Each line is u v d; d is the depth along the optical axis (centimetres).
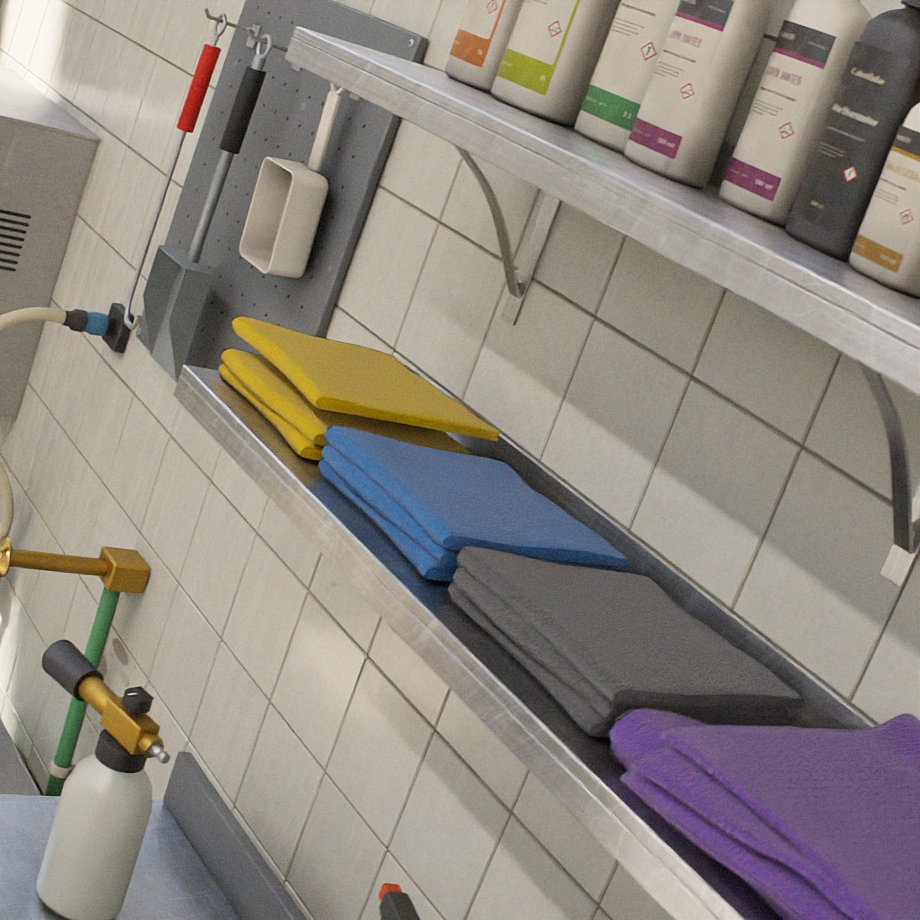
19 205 255.4
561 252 157.4
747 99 138.9
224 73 219.7
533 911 148.2
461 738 160.5
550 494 153.4
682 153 124.6
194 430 215.8
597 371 150.9
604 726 109.2
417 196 179.3
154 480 223.9
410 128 182.3
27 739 251.2
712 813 93.3
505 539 128.6
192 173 223.3
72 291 258.2
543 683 114.4
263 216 195.0
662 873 97.8
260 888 169.9
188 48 234.9
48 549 252.6
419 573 128.0
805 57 117.7
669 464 141.5
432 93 129.7
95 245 252.9
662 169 125.4
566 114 141.7
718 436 137.1
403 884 165.1
